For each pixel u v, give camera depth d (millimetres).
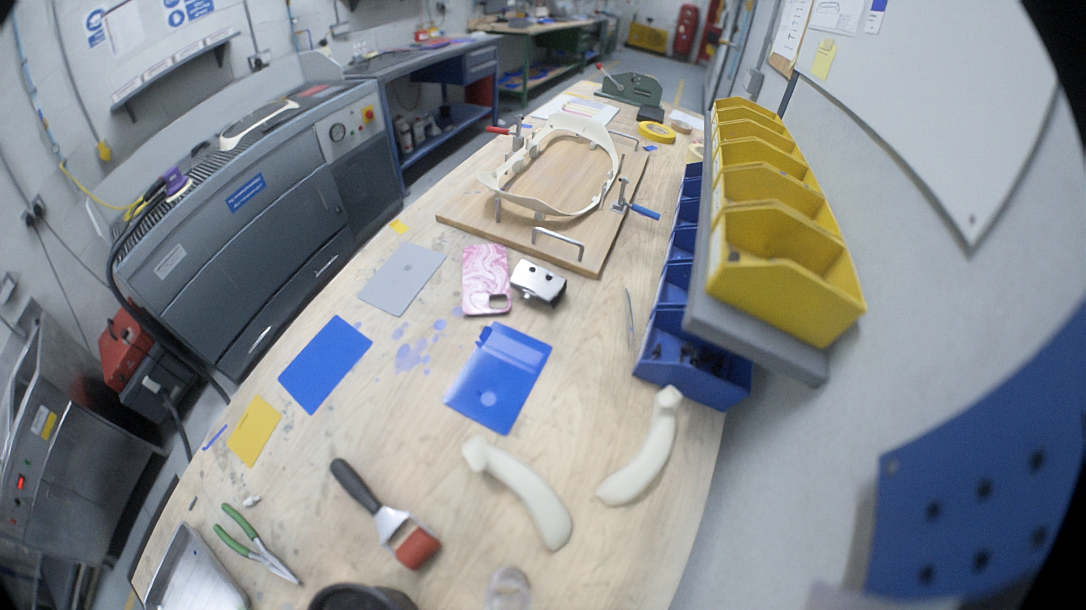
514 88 3127
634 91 1121
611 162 789
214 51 930
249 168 995
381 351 472
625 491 340
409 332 493
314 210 1405
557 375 459
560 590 290
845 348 231
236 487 320
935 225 120
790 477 239
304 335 480
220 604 204
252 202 1077
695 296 295
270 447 366
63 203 456
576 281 564
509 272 572
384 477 363
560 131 890
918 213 143
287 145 1118
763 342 263
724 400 399
